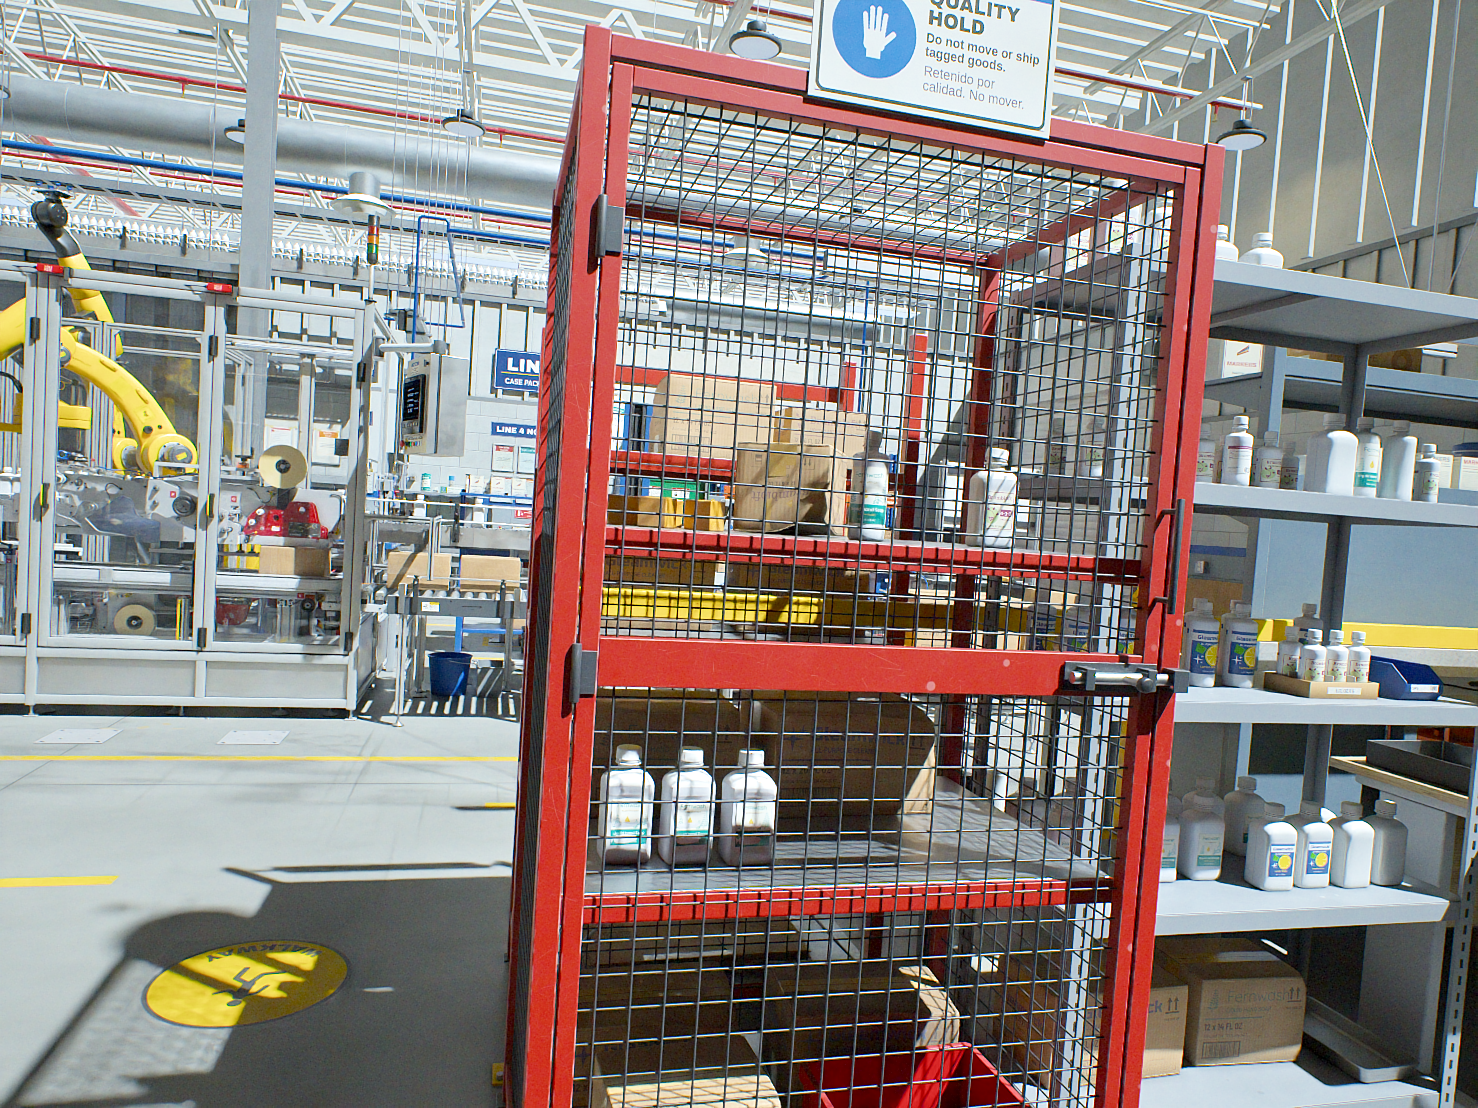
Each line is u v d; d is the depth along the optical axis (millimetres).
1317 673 2088
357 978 2547
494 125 11842
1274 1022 2228
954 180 12572
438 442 4954
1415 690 2133
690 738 1806
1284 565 2688
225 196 11672
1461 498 2870
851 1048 1890
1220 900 2049
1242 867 2273
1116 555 1715
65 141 13537
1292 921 2030
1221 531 8555
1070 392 10503
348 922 2874
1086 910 1746
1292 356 2872
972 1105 1874
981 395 2222
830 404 12299
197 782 4114
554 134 12001
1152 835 1583
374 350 5269
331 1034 2277
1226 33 8686
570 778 1352
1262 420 2659
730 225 2057
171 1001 2373
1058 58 9342
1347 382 2517
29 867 3117
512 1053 2009
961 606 2243
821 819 1868
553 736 1331
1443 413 3123
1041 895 1554
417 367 5086
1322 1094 2121
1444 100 6717
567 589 1323
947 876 1605
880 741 1908
